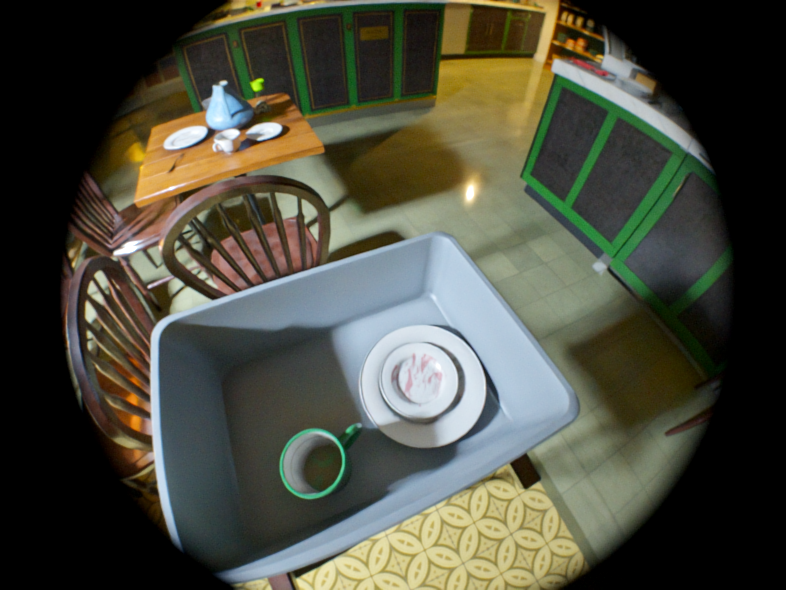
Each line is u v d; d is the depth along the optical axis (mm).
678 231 1262
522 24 4275
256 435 442
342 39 2274
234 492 387
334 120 2820
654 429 1176
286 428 451
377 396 470
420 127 2811
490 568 899
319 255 1015
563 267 1749
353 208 2030
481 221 1980
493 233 1911
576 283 1677
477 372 495
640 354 1405
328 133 2703
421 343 521
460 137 2707
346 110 2730
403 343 528
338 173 2288
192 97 2114
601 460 1112
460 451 438
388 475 417
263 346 518
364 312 574
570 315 1543
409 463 427
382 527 267
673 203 1241
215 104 1058
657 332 1484
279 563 242
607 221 1623
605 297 1621
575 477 1078
